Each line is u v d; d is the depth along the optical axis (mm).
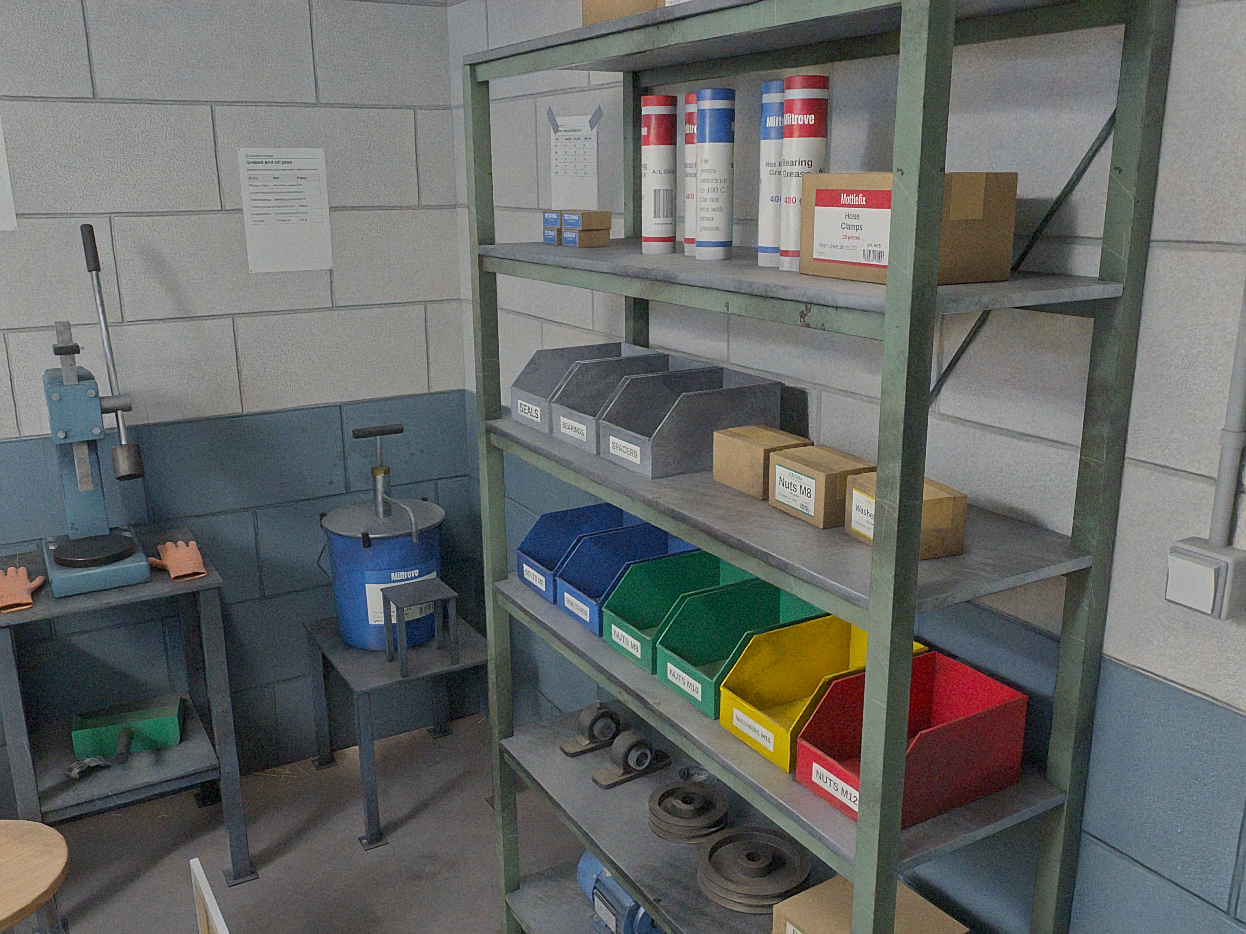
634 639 1747
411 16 2761
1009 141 1366
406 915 2420
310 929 2378
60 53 2399
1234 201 1134
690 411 1639
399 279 2898
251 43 2589
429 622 2810
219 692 2420
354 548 2688
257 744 2989
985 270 1224
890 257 1072
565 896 2290
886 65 1526
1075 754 1372
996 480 1460
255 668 2937
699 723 1566
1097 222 1275
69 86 2422
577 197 2344
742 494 1553
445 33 2814
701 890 1738
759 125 1784
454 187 2918
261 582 2893
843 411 1705
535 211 2529
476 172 1914
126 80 2475
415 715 3216
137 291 2584
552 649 2794
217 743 2446
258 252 2701
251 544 2856
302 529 2917
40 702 2680
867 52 1515
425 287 2939
